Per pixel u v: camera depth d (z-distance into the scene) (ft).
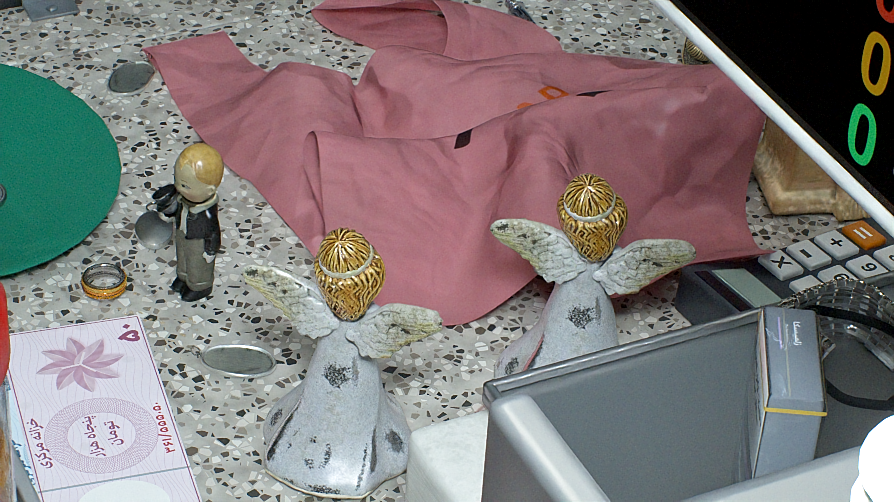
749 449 2.869
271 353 3.774
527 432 1.244
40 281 3.892
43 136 4.216
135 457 3.543
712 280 3.843
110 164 4.099
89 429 3.588
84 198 4.049
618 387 3.179
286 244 4.011
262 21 4.592
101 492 3.478
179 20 4.579
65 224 3.989
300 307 3.409
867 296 3.373
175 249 3.983
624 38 4.615
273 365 3.736
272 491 3.513
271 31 4.564
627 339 3.853
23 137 4.210
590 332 3.614
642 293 3.955
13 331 3.783
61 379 3.677
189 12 4.605
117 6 4.608
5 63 4.421
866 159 1.950
